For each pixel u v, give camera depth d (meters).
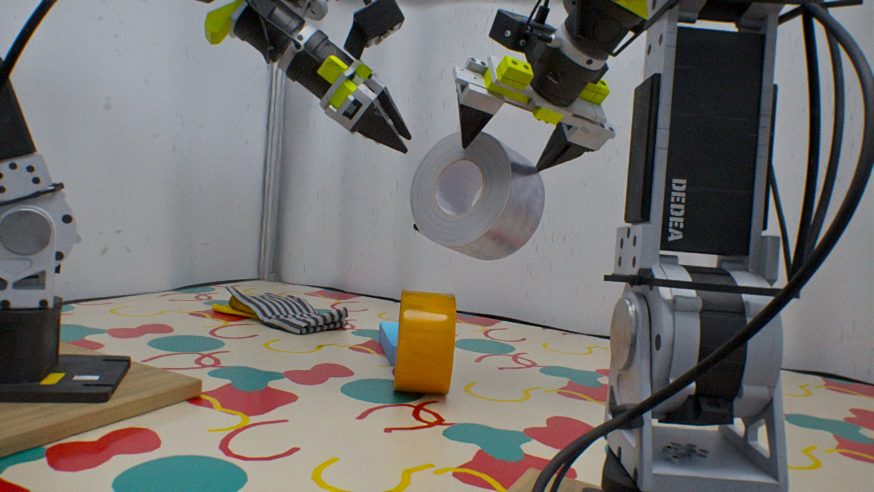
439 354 0.760
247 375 0.820
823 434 0.789
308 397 0.760
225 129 1.412
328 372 0.861
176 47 1.256
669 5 0.398
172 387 0.699
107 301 1.157
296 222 1.495
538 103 0.725
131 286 1.228
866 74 0.298
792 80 1.086
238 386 0.777
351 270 1.450
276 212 1.506
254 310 1.096
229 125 1.420
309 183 1.475
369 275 1.438
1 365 0.636
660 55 0.410
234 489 0.531
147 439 0.610
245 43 1.430
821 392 0.974
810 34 0.377
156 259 1.263
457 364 0.953
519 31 0.754
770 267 0.394
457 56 1.325
